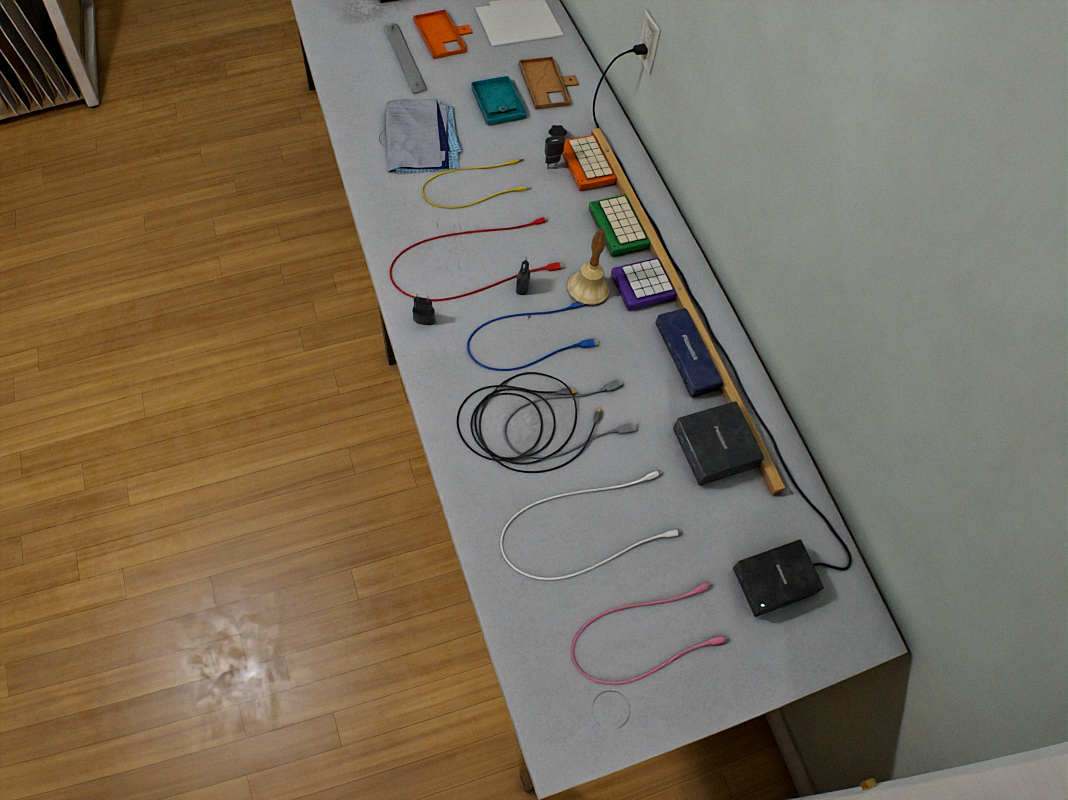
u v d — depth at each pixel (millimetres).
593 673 1284
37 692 1873
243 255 2536
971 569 1152
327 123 1795
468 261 1642
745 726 1988
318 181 2700
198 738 1867
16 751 1801
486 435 1465
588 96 1898
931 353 1129
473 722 1946
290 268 2525
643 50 1693
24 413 2221
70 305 2401
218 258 2523
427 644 2026
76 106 2798
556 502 1416
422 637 2033
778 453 1490
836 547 1416
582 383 1531
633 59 1785
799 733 1855
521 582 1345
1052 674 1030
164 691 1910
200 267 2502
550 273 1644
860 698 1549
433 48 1933
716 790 1911
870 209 1174
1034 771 666
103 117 2779
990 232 964
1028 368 961
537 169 1775
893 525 1318
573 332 1583
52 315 2379
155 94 2848
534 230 1693
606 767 1217
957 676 1237
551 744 1228
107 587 2016
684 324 1576
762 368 1579
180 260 2509
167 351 2354
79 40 2865
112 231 2543
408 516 2180
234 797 1813
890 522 1324
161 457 2197
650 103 1767
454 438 1458
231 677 1943
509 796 1871
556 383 1527
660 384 1544
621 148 1825
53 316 2378
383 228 1666
